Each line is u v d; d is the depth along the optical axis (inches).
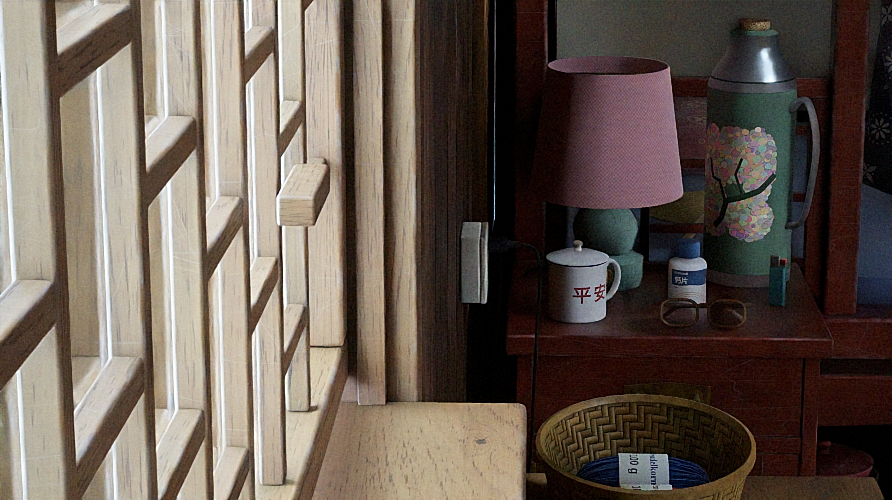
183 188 30.87
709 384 113.34
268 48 38.72
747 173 119.76
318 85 49.37
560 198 118.43
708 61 182.48
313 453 44.13
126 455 27.03
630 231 121.01
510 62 187.39
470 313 120.83
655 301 118.99
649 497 71.70
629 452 81.90
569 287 114.21
